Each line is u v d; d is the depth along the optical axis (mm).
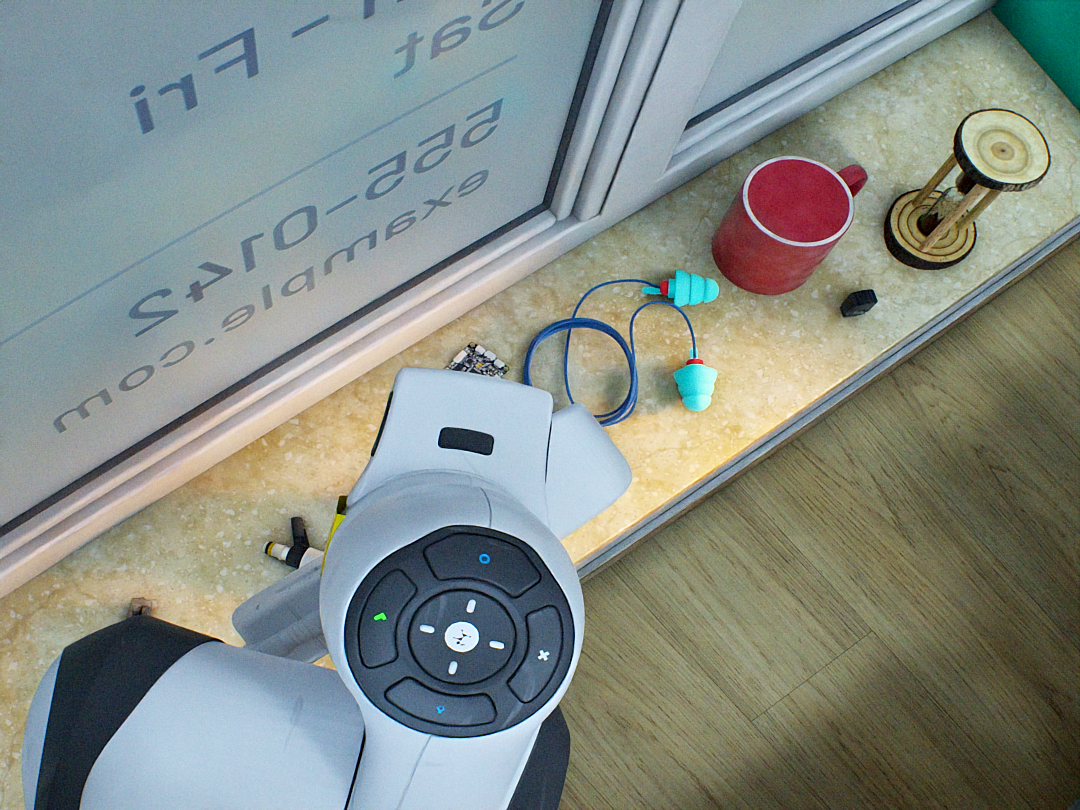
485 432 572
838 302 1081
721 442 1031
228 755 453
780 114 1088
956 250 1092
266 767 454
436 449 567
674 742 1675
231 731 457
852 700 1717
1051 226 1131
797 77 1073
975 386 1881
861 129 1138
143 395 846
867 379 1754
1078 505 1842
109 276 676
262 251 771
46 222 590
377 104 697
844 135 1134
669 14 757
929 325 1731
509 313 1045
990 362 1897
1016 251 1118
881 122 1143
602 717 1675
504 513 458
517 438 575
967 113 1158
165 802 444
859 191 1118
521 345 1038
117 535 955
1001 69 1179
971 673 1746
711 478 1665
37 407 757
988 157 956
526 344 1039
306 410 1002
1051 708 1743
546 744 480
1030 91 1176
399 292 969
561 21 743
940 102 1158
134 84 539
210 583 952
